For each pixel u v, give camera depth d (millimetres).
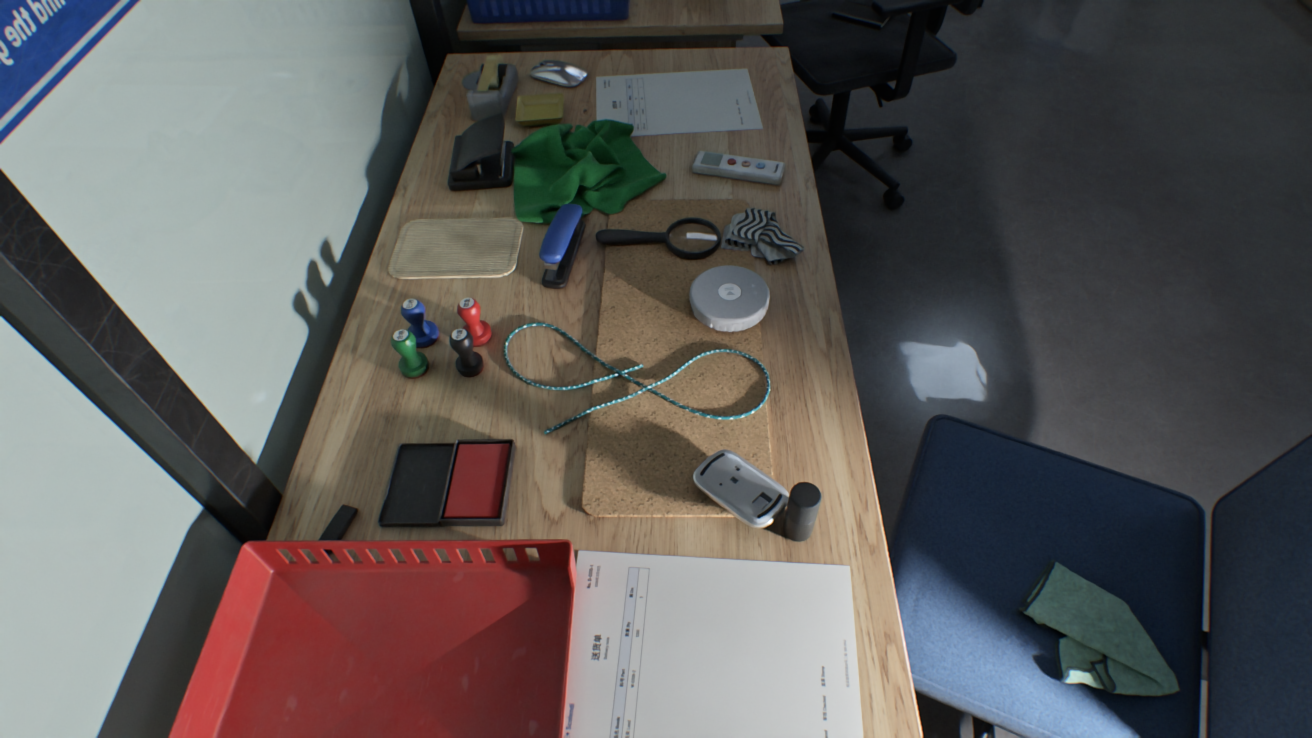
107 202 673
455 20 1739
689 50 1495
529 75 1448
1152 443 1746
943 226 2244
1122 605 1017
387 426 930
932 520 1119
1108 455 1728
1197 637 1017
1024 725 954
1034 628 1011
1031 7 3110
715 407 932
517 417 934
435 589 791
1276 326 1967
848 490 859
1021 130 2550
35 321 571
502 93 1350
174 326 762
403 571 804
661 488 862
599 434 911
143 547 714
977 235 2216
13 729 570
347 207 1166
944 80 2760
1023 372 1887
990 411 1814
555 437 914
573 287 1077
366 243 1237
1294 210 2261
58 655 614
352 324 1041
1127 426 1777
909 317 2014
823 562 805
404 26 1413
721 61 1465
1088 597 1034
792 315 1033
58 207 619
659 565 806
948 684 985
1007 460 1191
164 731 739
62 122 623
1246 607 923
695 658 743
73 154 622
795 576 795
